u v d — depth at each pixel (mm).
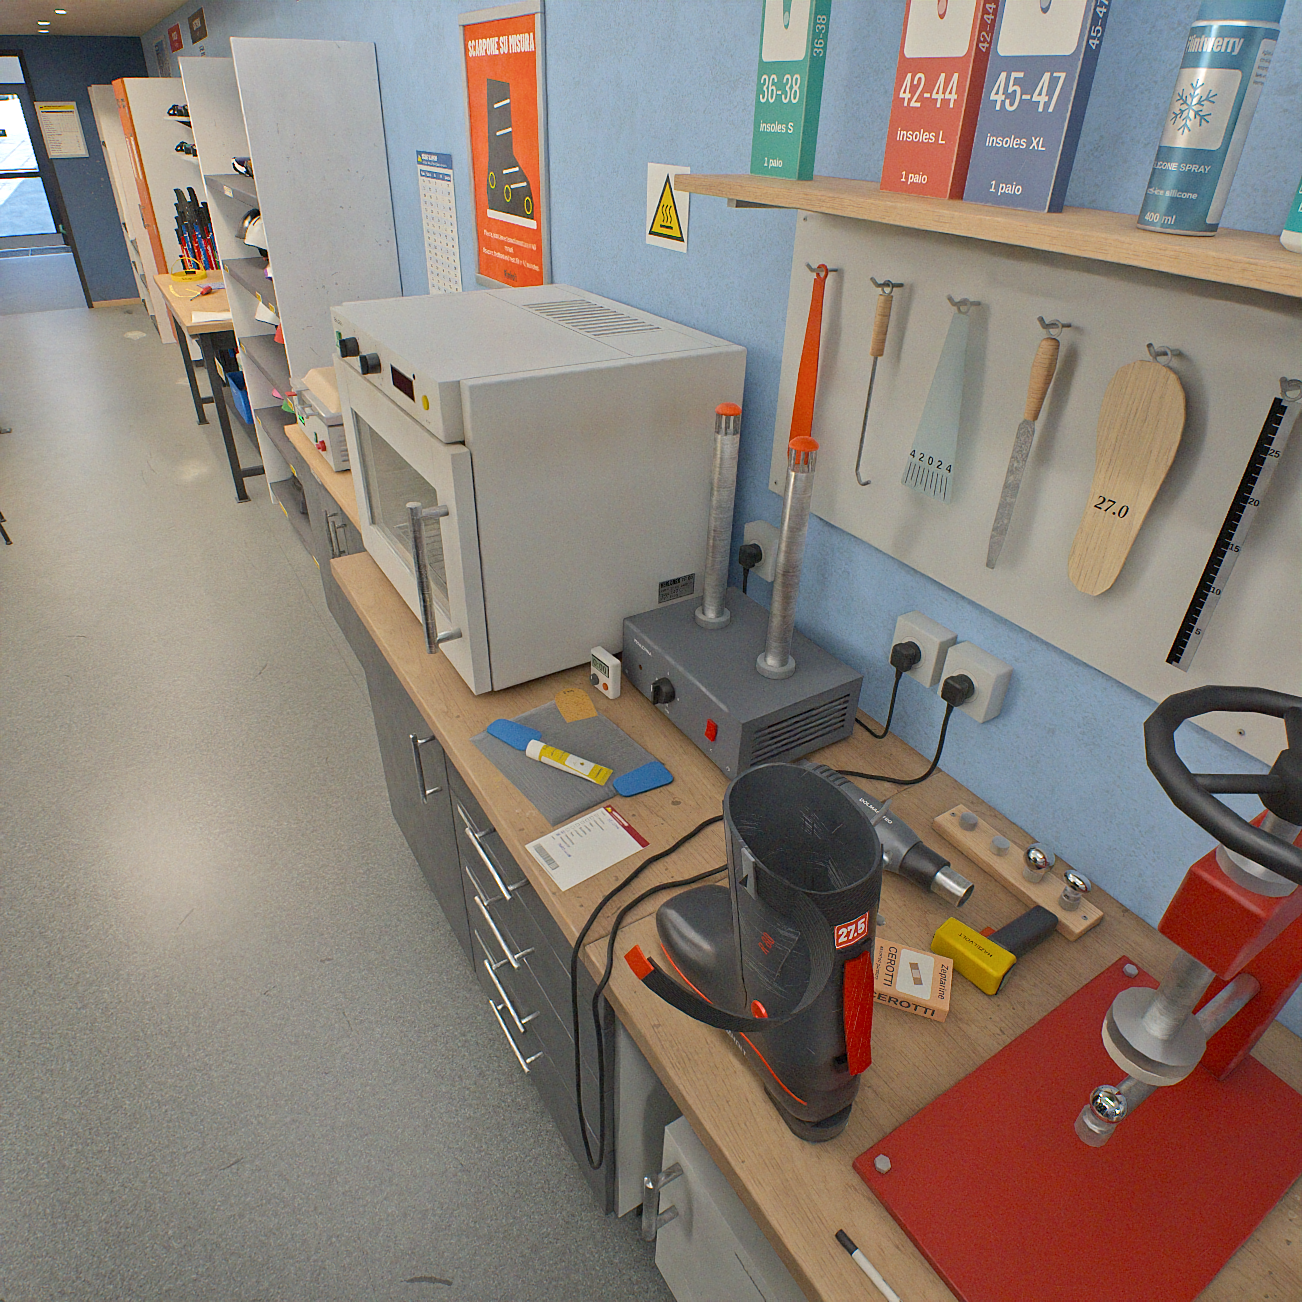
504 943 1374
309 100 2529
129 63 7567
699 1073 897
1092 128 874
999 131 828
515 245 2094
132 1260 1475
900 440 1207
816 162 1211
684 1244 1310
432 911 2175
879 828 1115
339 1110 1730
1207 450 856
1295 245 635
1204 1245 745
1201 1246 745
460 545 1273
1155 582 943
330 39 2905
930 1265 743
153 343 7118
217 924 2114
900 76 905
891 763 1338
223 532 4021
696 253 1505
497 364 1251
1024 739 1180
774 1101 865
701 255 1495
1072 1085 878
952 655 1197
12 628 3253
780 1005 760
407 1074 1802
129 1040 1838
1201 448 861
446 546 1334
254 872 2263
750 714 1222
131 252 8256
